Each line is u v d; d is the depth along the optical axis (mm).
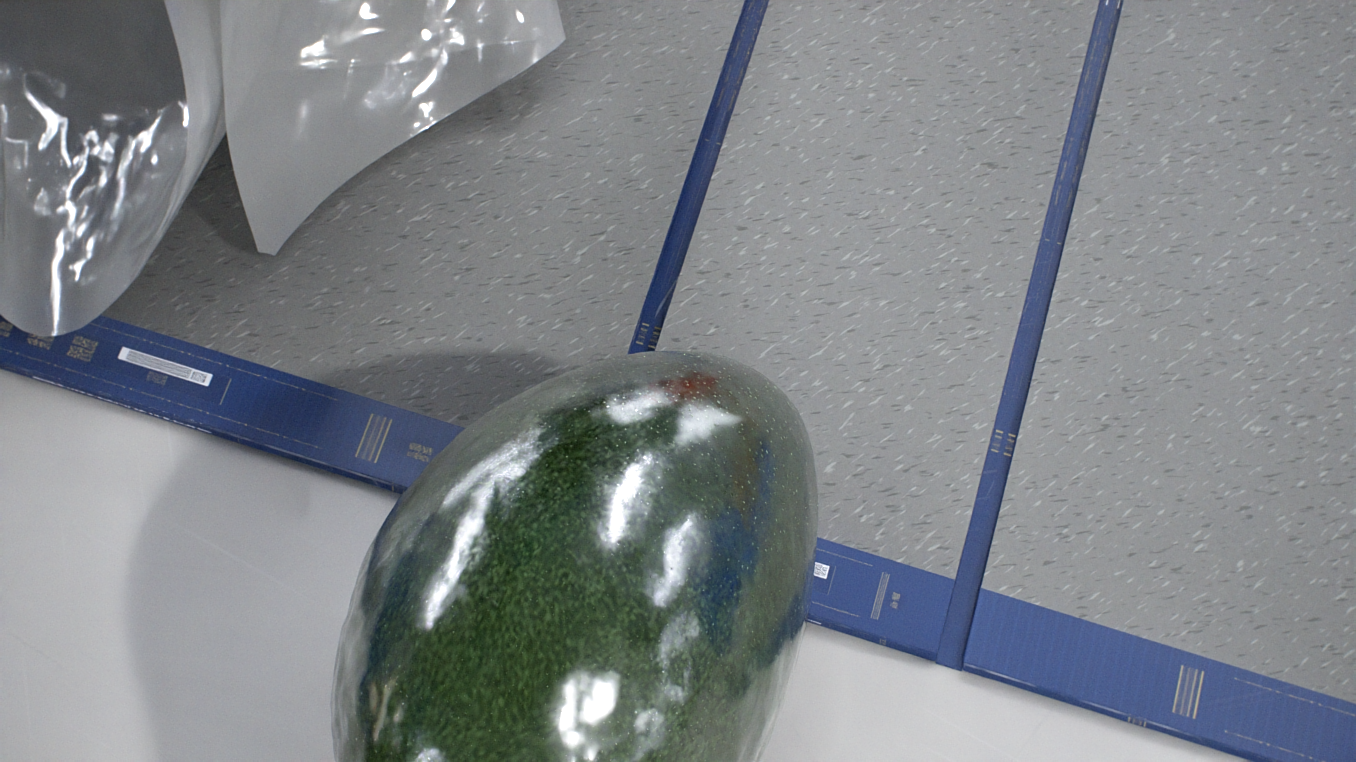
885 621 627
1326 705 621
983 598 631
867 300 670
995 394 659
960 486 646
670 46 706
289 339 657
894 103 700
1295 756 615
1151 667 624
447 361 656
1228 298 675
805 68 705
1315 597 635
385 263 669
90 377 650
